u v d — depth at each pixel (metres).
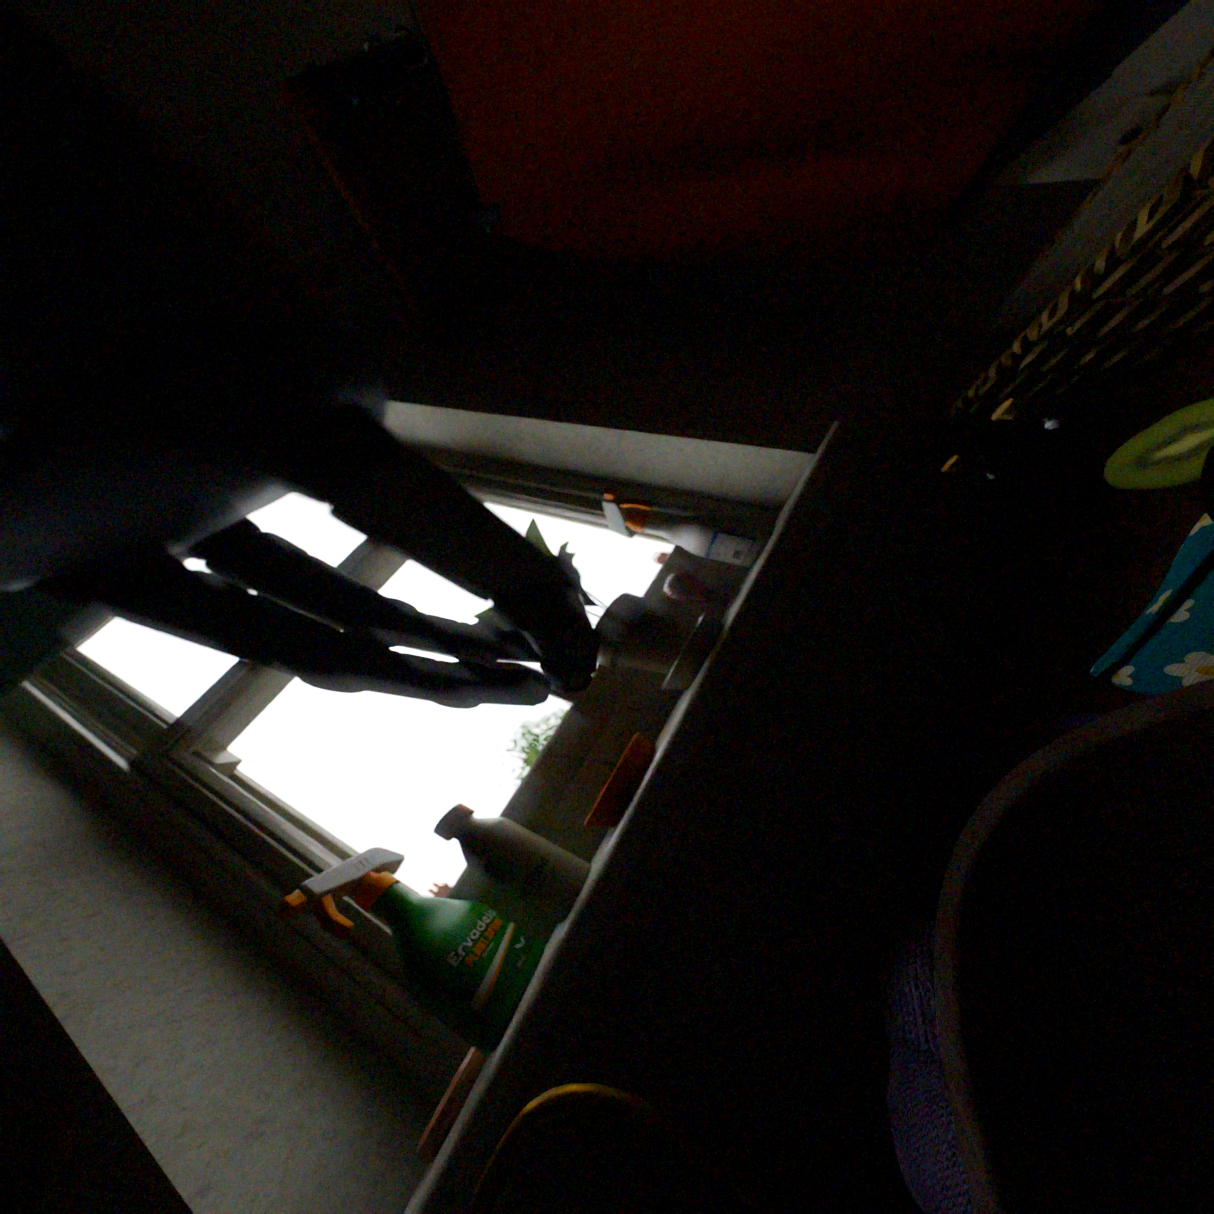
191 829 0.462
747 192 0.387
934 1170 0.112
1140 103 1.470
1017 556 0.285
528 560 0.059
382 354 0.740
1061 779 0.119
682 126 0.377
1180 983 0.095
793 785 0.275
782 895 0.246
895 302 0.543
